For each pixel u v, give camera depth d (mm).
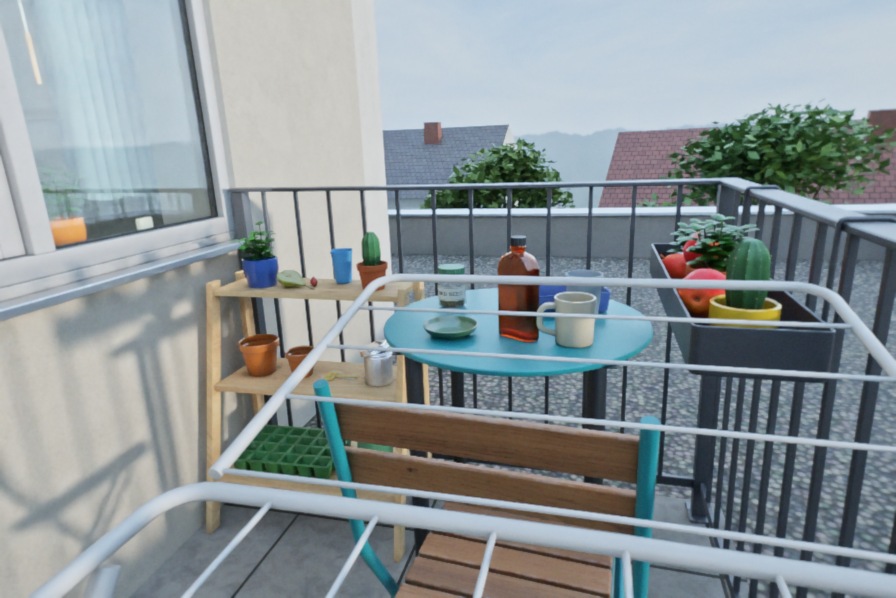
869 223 712
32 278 1230
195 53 1715
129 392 1464
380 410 700
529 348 1115
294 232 2226
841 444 369
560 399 2505
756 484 1866
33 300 1174
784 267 4758
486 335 1198
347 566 305
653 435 566
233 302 1865
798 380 728
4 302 1166
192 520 1715
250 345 1794
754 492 1826
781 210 1058
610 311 1333
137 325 1481
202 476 1750
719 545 1427
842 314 514
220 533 1721
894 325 3299
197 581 300
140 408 1501
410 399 1185
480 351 1108
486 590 865
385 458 741
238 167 1869
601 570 897
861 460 720
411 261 5571
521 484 685
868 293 3938
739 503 1774
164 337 1573
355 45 2729
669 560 304
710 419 1621
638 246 5336
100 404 1381
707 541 1614
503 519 332
